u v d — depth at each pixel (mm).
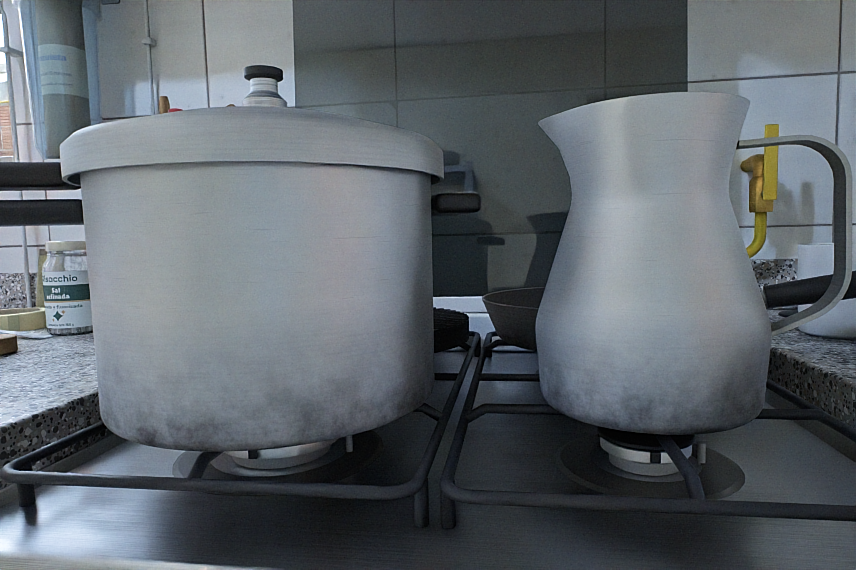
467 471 370
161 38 909
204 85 905
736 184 801
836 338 580
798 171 788
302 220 298
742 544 276
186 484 296
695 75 796
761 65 783
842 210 328
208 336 294
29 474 311
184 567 271
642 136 312
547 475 361
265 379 299
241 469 383
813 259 587
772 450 392
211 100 905
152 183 291
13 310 835
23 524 315
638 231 316
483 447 411
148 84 919
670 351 300
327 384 310
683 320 301
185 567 271
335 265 308
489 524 301
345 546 283
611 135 321
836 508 250
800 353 516
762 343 315
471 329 744
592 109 323
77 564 278
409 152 329
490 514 312
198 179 287
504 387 571
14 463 327
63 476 307
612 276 318
